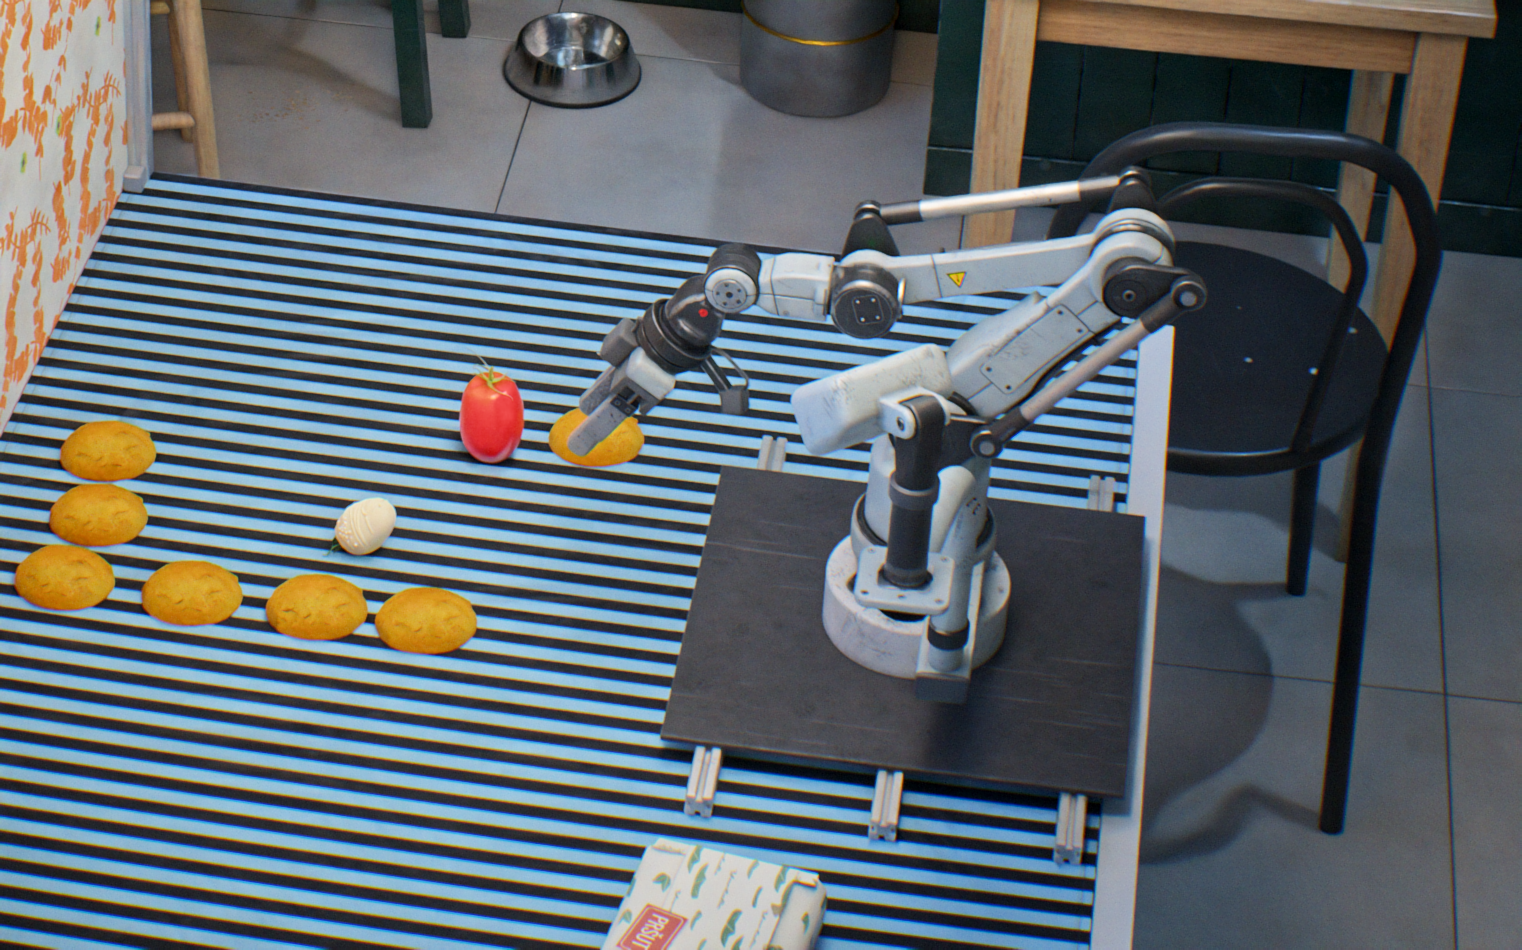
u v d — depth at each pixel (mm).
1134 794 2880
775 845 2825
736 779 2889
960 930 2746
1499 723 4170
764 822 2847
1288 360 3985
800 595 3040
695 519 3169
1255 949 3861
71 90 3364
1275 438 3862
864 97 5269
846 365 3364
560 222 3556
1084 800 2838
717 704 2923
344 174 5126
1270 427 3880
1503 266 4968
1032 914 2761
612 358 2932
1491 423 4663
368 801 2862
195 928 2739
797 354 3377
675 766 2901
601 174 5136
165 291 3447
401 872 2794
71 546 3085
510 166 5153
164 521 3156
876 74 5267
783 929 2672
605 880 2790
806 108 5257
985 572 2994
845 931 2745
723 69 5378
